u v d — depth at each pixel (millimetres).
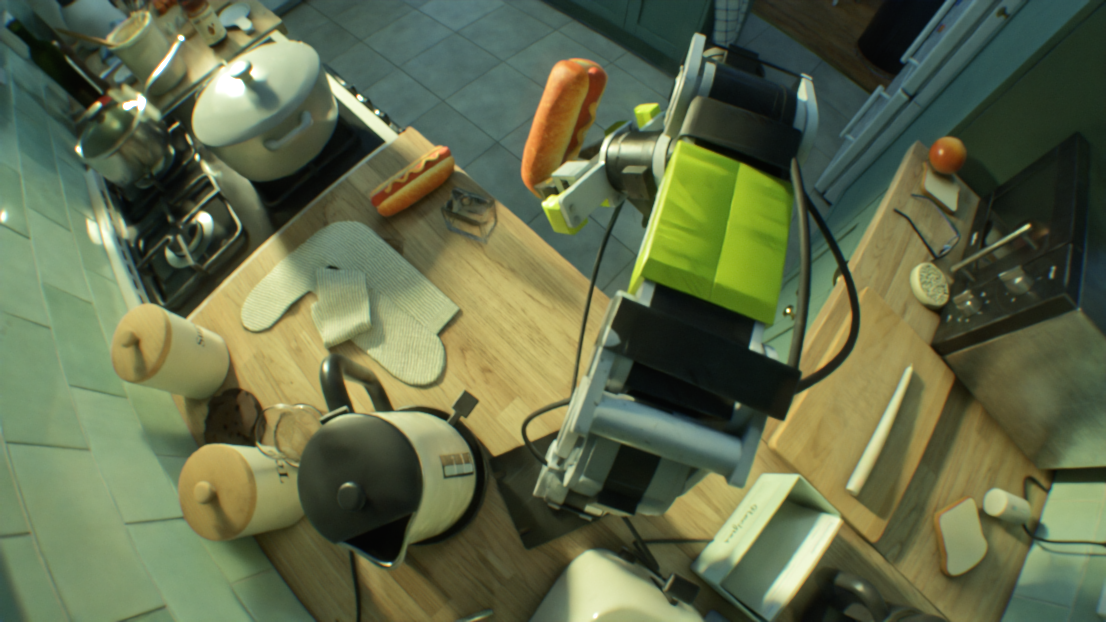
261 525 411
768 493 479
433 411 544
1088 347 355
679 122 220
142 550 308
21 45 634
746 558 489
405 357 583
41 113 627
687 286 182
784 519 493
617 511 216
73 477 288
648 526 517
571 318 612
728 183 195
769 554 465
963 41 906
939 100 982
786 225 189
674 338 168
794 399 576
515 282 629
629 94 1967
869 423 543
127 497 337
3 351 288
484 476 516
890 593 472
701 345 166
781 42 2204
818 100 2036
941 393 558
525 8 2208
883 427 525
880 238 677
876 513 498
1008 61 602
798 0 2410
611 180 351
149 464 404
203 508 375
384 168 697
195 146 721
